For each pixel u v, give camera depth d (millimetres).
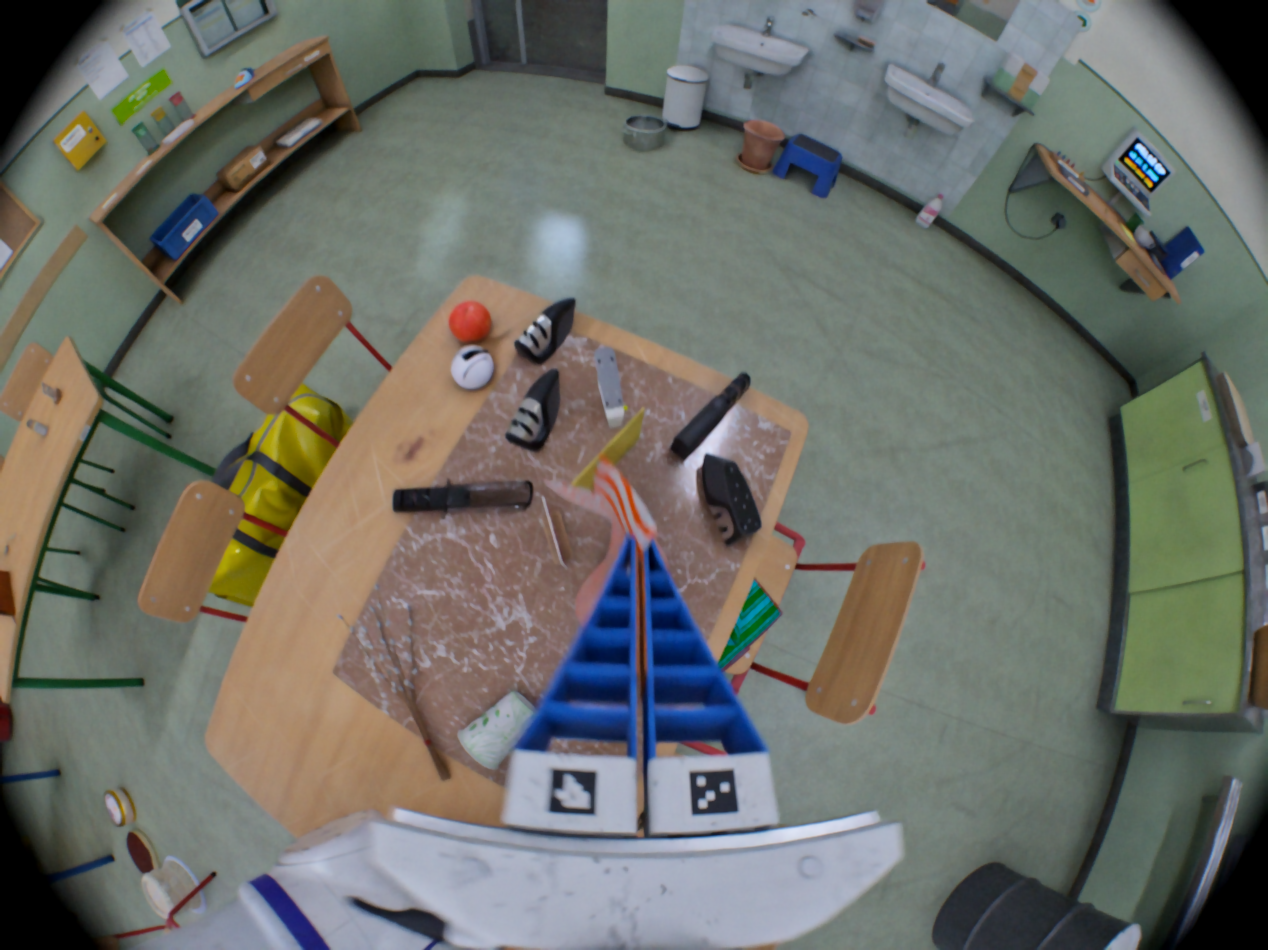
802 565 935
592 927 66
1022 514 1454
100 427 1282
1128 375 1836
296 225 1744
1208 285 941
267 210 1804
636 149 2003
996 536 1413
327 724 546
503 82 2311
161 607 528
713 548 688
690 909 70
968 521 1424
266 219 1774
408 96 2262
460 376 711
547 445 725
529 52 2309
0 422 655
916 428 1536
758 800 96
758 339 1604
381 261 1648
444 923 69
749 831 97
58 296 840
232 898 715
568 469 714
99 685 719
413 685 574
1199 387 990
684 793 98
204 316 1530
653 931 66
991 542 1403
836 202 1983
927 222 1969
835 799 1087
